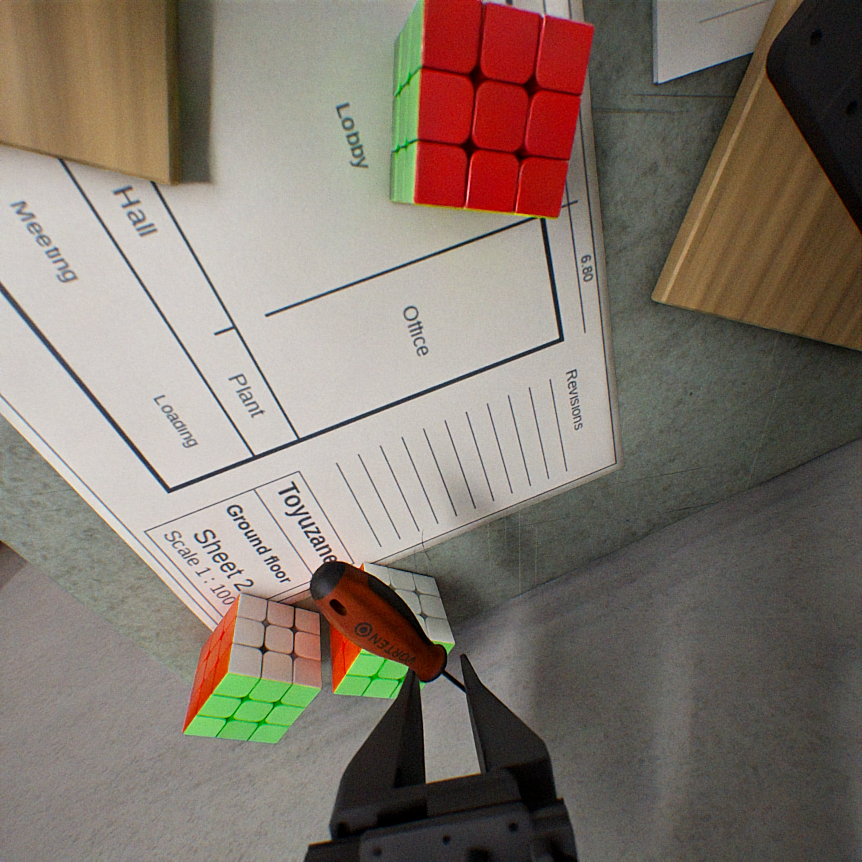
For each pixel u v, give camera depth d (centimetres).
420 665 20.4
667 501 34.5
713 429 32.0
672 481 33.5
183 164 17.7
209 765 34.6
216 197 18.5
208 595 27.8
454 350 24.2
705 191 22.3
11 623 60.1
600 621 33.4
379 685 27.4
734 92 21.5
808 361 31.1
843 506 34.2
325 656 33.2
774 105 20.8
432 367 24.4
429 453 27.0
